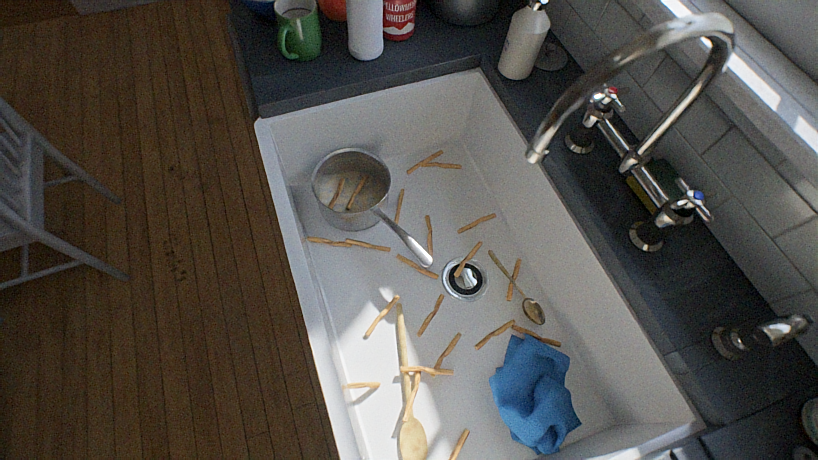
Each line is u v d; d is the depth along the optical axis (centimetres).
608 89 61.4
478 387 76.4
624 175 62.5
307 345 144.8
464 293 84.8
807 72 51.1
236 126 190.1
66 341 144.0
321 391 137.9
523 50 72.9
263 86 77.3
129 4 227.2
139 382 138.2
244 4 81.1
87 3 221.3
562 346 80.1
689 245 63.3
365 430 72.7
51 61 207.8
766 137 49.7
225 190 173.9
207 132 188.2
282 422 133.2
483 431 72.9
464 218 93.0
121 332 145.8
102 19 223.3
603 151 71.5
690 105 49.9
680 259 62.1
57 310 149.0
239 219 167.6
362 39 76.3
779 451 50.2
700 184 63.4
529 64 75.8
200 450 129.2
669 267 61.5
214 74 205.4
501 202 92.3
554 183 72.1
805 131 46.7
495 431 73.0
